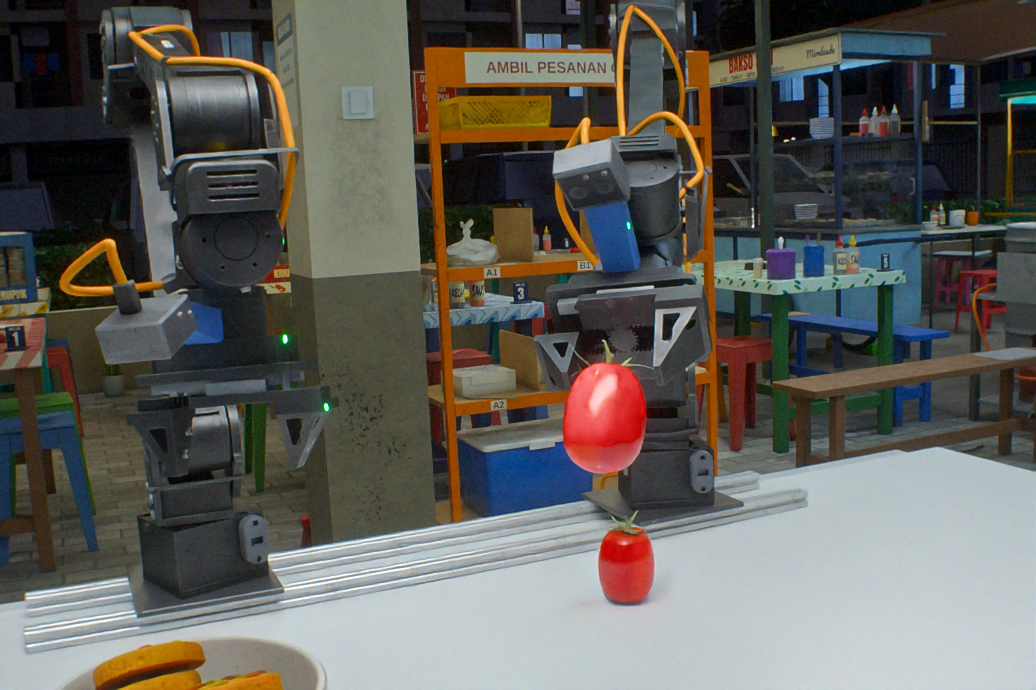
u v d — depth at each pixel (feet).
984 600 3.155
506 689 2.759
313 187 9.119
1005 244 31.651
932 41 27.217
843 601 3.223
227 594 3.282
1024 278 15.019
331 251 9.251
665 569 3.588
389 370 9.595
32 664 2.991
